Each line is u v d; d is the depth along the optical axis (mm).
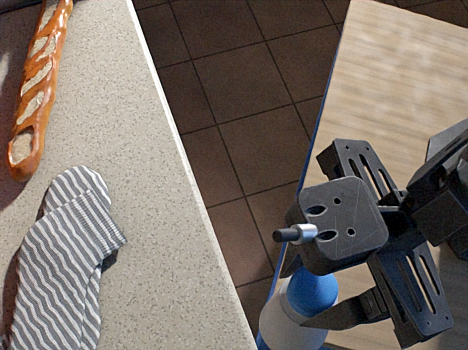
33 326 665
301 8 2007
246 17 1982
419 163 899
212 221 1721
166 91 1866
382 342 799
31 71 776
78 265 693
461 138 455
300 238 409
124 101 795
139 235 730
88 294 691
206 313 700
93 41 827
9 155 736
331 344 796
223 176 1772
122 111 790
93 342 672
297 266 578
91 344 670
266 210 1740
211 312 700
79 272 691
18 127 746
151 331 689
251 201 1748
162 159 768
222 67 1907
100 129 779
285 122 1846
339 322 518
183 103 1853
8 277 702
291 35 1964
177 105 1850
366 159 534
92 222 715
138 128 782
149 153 770
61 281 686
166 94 1862
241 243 1701
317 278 569
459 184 453
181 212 743
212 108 1852
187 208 745
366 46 971
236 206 1741
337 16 2002
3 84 797
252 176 1777
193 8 1986
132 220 736
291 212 434
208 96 1866
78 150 767
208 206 1737
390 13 998
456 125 915
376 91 940
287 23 1981
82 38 829
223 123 1835
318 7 2012
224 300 706
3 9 850
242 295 1648
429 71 960
